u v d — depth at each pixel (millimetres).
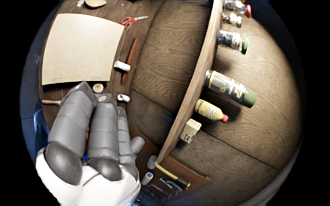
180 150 472
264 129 217
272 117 190
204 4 271
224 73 319
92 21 189
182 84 433
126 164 59
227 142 329
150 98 552
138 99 613
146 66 548
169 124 496
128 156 65
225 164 328
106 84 472
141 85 585
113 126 62
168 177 512
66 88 267
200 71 220
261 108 231
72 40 168
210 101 368
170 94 475
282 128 137
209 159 379
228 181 301
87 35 214
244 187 219
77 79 271
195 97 287
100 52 310
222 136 344
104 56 337
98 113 60
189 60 398
